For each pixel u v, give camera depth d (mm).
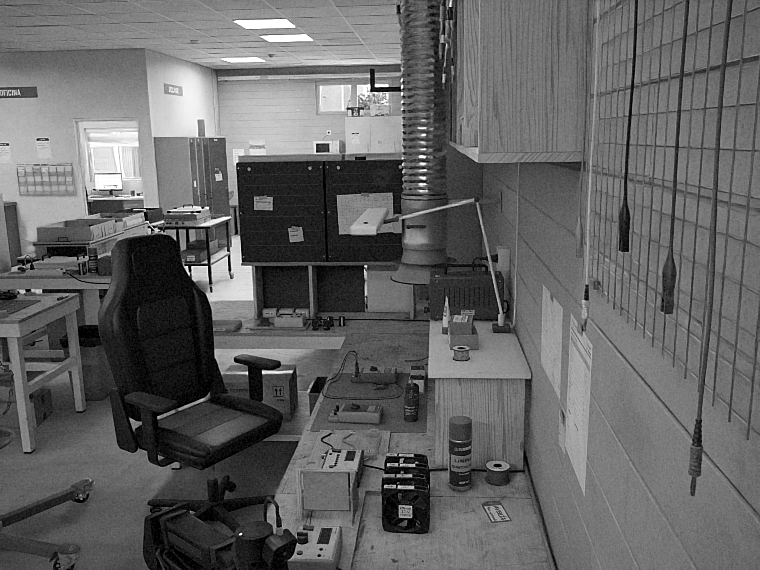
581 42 1277
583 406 1355
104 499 3621
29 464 4029
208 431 3133
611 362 1146
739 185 663
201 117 12268
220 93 13186
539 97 1302
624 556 1070
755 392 630
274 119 13212
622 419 1080
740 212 661
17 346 4031
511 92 1303
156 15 7343
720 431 708
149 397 2953
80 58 9976
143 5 6775
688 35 778
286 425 3999
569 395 1496
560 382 1618
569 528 1509
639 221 987
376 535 1814
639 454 990
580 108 1300
